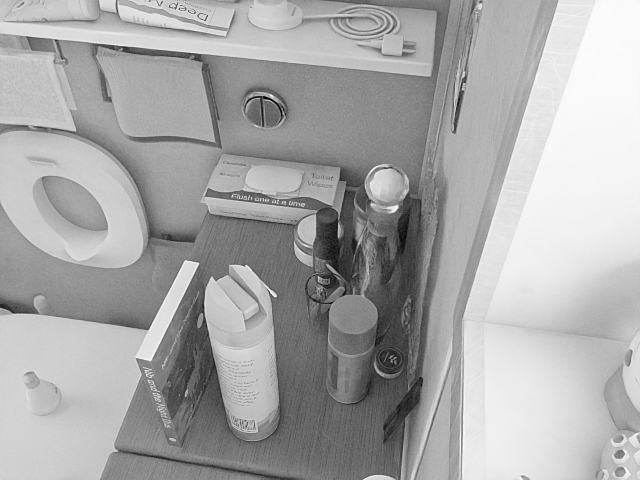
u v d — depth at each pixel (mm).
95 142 1101
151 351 627
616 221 341
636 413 360
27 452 1101
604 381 395
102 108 1042
